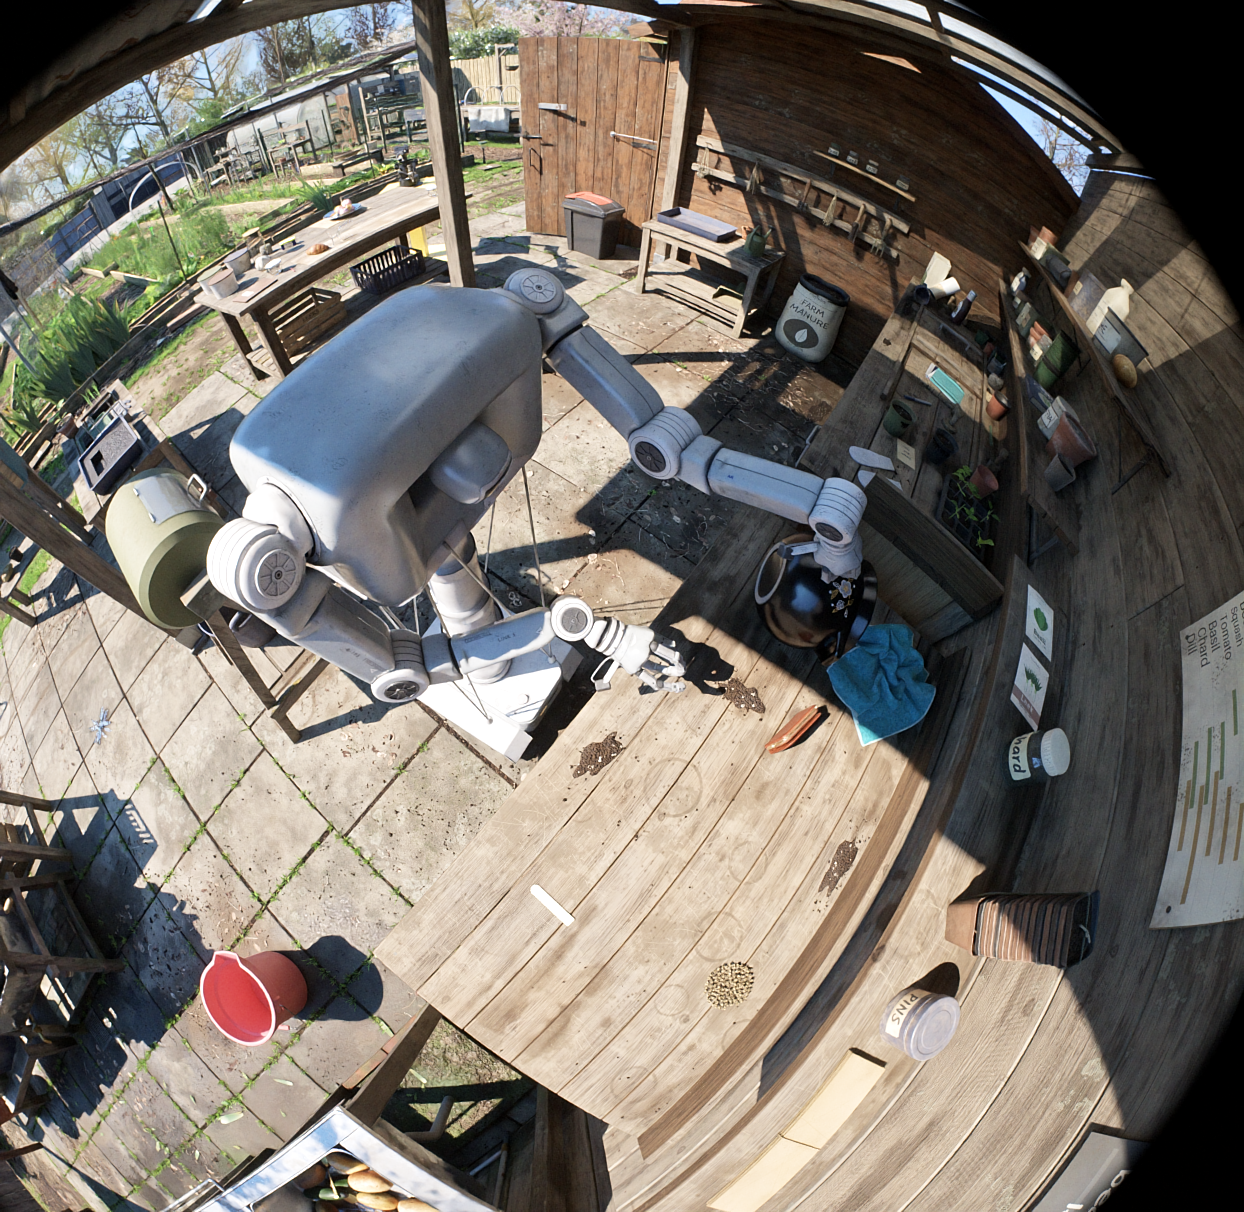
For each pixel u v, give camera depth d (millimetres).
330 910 1513
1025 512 801
